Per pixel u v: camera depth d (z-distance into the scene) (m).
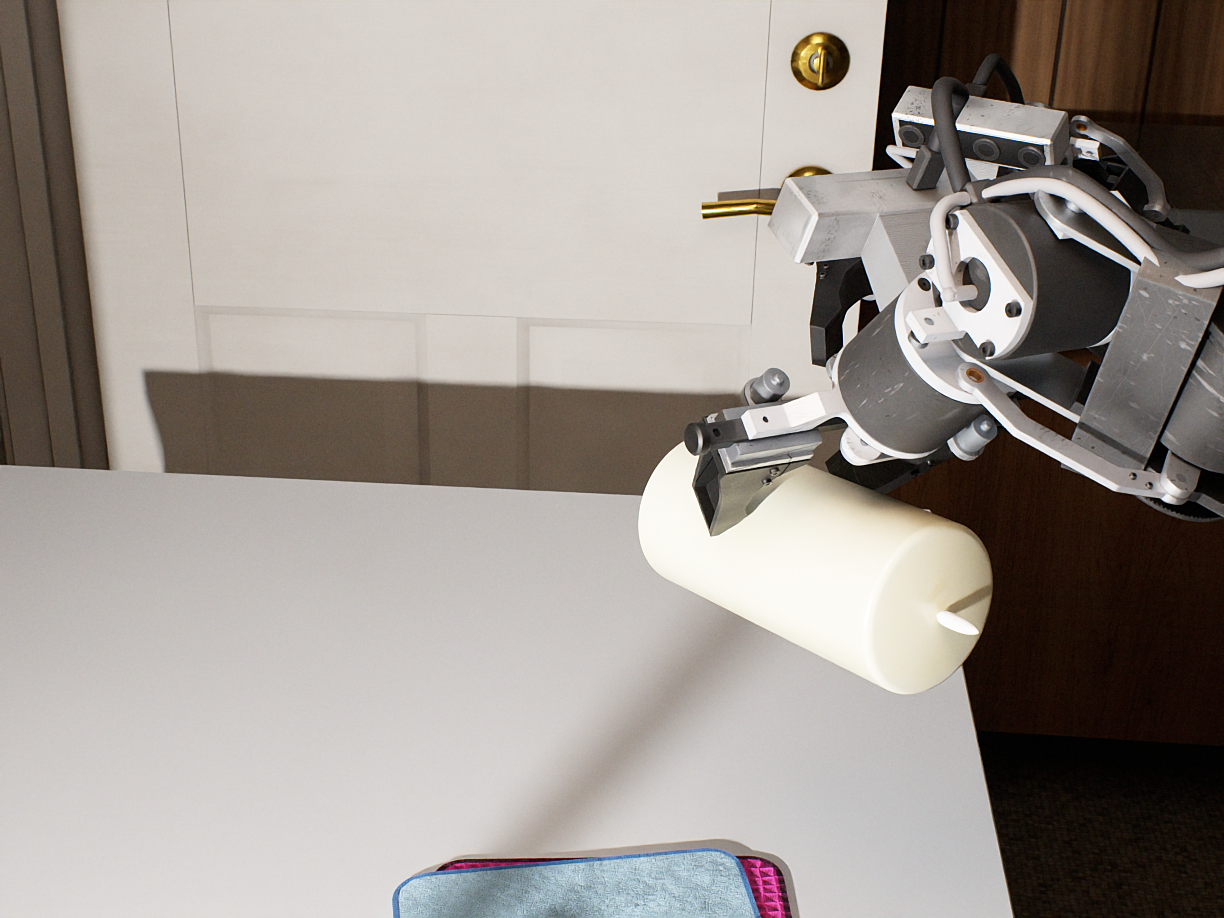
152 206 1.925
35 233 1.979
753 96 1.841
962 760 1.240
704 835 1.162
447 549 1.487
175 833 1.153
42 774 1.205
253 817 1.169
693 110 1.851
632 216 1.905
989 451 2.144
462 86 1.851
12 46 1.887
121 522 1.517
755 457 0.715
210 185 1.911
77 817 1.165
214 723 1.261
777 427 0.708
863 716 1.285
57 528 1.506
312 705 1.283
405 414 2.029
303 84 1.858
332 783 1.203
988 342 0.637
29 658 1.330
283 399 2.022
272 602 1.407
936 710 1.293
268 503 1.553
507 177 1.892
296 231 1.930
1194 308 0.605
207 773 1.210
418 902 1.093
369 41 1.835
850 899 1.109
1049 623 2.241
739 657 1.351
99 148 1.899
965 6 2.365
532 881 1.111
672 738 1.256
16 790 1.189
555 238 1.920
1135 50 2.373
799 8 1.799
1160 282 0.605
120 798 1.184
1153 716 2.289
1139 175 1.034
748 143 1.863
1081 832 2.462
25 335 2.048
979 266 0.644
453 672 1.325
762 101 1.843
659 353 1.978
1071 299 0.630
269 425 2.038
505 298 1.953
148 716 1.267
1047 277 0.622
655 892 1.105
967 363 0.649
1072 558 2.198
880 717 1.284
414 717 1.273
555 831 1.162
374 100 1.862
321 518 1.531
